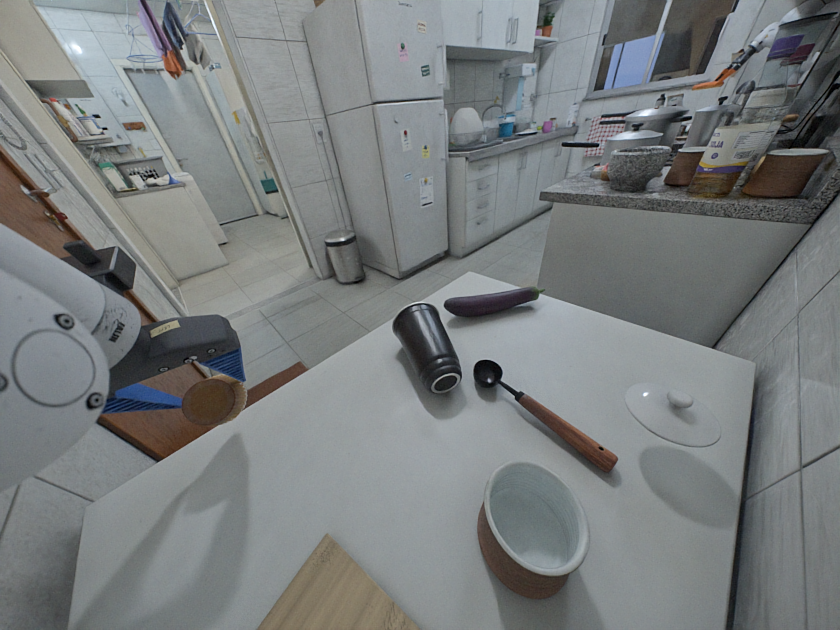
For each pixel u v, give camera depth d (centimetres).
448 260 254.6
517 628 21.7
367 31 137.2
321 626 22.2
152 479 35.2
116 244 141.3
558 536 25.3
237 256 332.0
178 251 277.8
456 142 219.0
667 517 26.3
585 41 263.4
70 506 34.5
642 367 41.0
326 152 206.7
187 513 31.4
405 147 178.0
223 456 36.7
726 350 59.8
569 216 81.2
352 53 149.7
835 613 15.9
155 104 380.9
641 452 31.3
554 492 24.2
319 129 198.7
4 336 7.8
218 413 31.6
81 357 9.9
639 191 71.4
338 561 25.5
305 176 205.2
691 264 66.4
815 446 23.4
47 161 119.1
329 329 184.9
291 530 28.9
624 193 71.5
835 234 40.9
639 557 24.3
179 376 104.6
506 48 215.3
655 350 43.4
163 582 26.6
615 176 72.4
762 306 53.5
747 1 195.6
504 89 274.0
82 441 42.5
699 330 71.6
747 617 21.0
